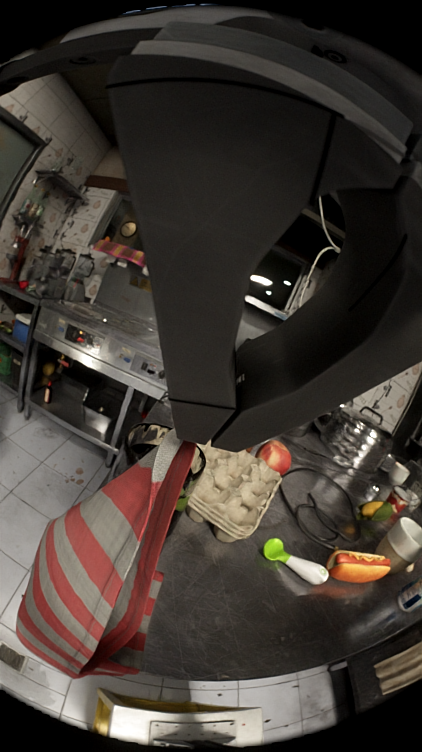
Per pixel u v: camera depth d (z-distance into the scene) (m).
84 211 1.661
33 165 0.883
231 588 0.197
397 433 1.257
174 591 0.173
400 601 0.152
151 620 0.130
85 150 1.223
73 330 1.214
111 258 1.445
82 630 0.059
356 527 0.387
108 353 1.241
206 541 0.262
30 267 1.448
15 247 1.282
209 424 0.058
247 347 0.068
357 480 0.661
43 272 1.191
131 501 0.080
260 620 0.155
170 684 0.272
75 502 1.047
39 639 0.054
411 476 0.751
